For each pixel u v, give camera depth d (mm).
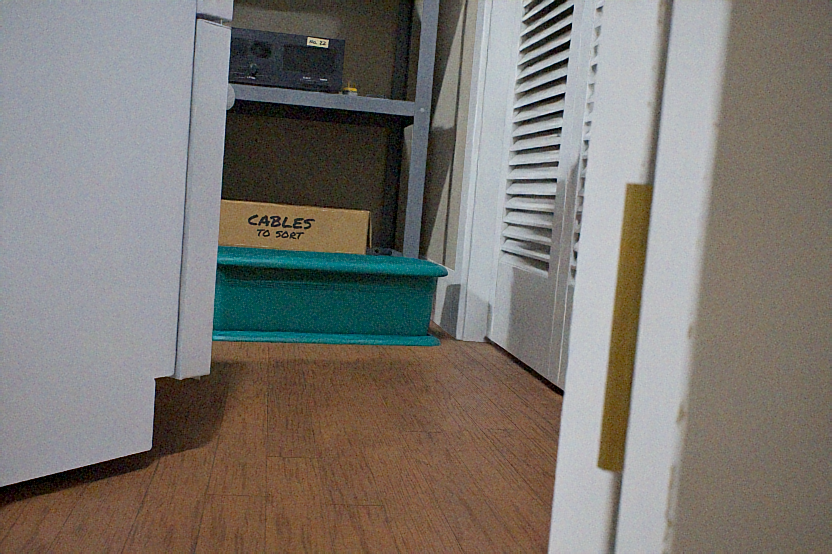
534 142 1712
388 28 2572
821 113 153
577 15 1491
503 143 1916
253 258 1714
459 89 2188
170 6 883
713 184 153
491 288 1934
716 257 155
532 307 1633
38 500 818
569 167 1479
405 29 2560
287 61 2145
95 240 841
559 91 1569
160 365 928
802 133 153
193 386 1318
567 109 1510
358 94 2578
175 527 781
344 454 1040
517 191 1792
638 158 188
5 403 782
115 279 866
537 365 1581
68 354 831
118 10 833
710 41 155
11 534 738
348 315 1810
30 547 716
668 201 170
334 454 1036
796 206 154
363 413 1241
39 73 772
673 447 159
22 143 767
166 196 908
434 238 2383
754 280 155
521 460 1075
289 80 2135
